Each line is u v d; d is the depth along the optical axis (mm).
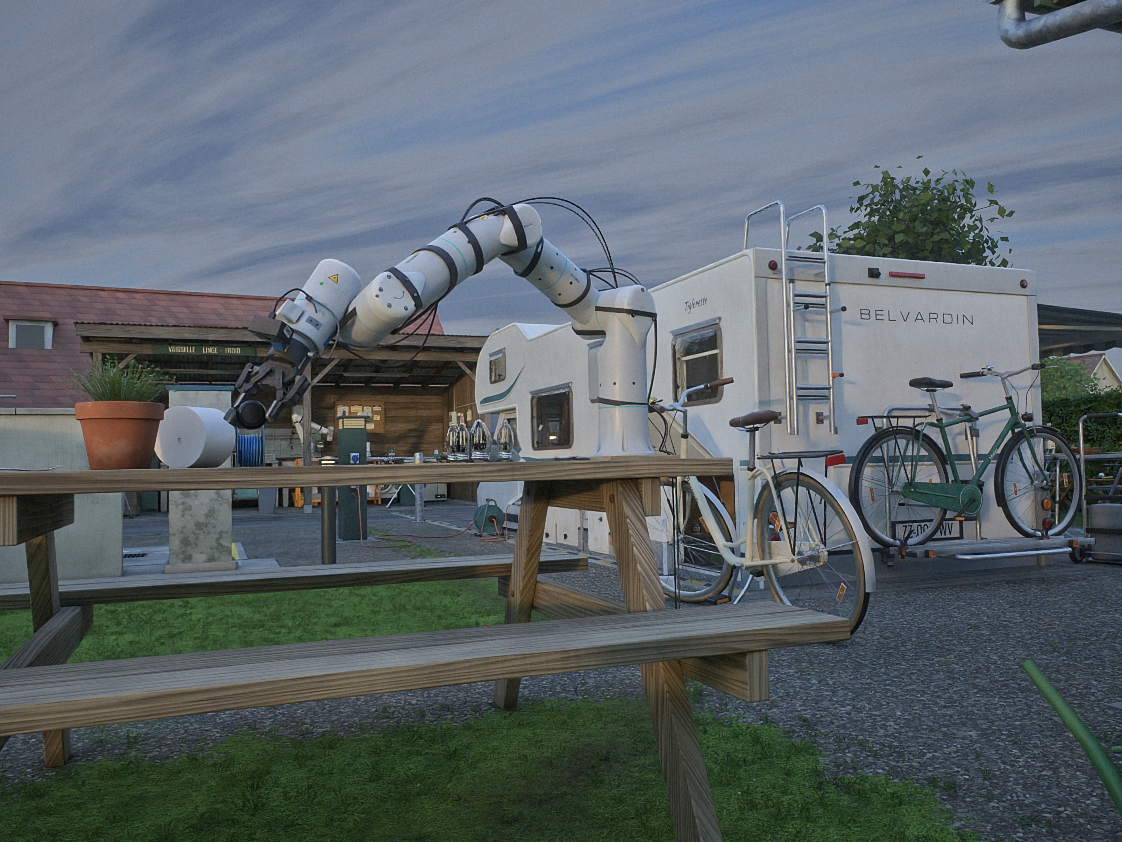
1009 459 5408
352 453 8872
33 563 2048
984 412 5353
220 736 2501
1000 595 4696
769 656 3369
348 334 1843
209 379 16375
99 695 1189
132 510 14285
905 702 2704
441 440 18422
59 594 2239
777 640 1578
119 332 13290
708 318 5721
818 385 5187
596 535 7318
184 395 6472
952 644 3513
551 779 2110
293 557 7433
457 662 1365
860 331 5515
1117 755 2194
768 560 3812
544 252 2102
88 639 3985
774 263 5265
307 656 1410
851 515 3332
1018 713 2565
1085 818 1821
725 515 4364
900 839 1741
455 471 1768
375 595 5057
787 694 2823
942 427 5218
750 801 1936
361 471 1700
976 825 1798
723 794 1993
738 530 5394
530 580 2554
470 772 2169
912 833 1767
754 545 4059
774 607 1782
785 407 5285
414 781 2115
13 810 1953
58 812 1966
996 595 4699
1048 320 7708
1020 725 2452
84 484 1528
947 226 26568
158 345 13825
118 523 6220
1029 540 5401
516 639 1510
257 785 2109
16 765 2287
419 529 10360
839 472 5406
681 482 4452
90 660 3504
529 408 8921
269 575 2478
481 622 4215
